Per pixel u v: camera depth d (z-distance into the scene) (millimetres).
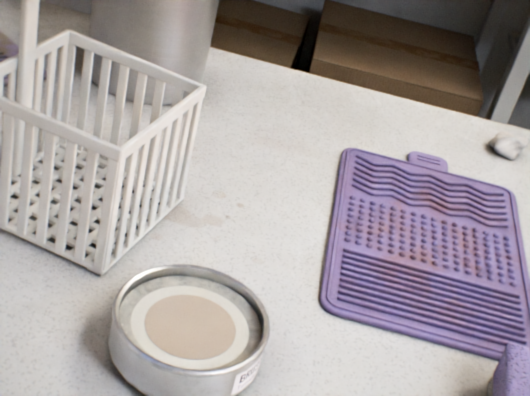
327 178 658
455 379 511
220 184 621
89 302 498
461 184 682
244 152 663
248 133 687
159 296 484
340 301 538
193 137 562
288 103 741
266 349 497
